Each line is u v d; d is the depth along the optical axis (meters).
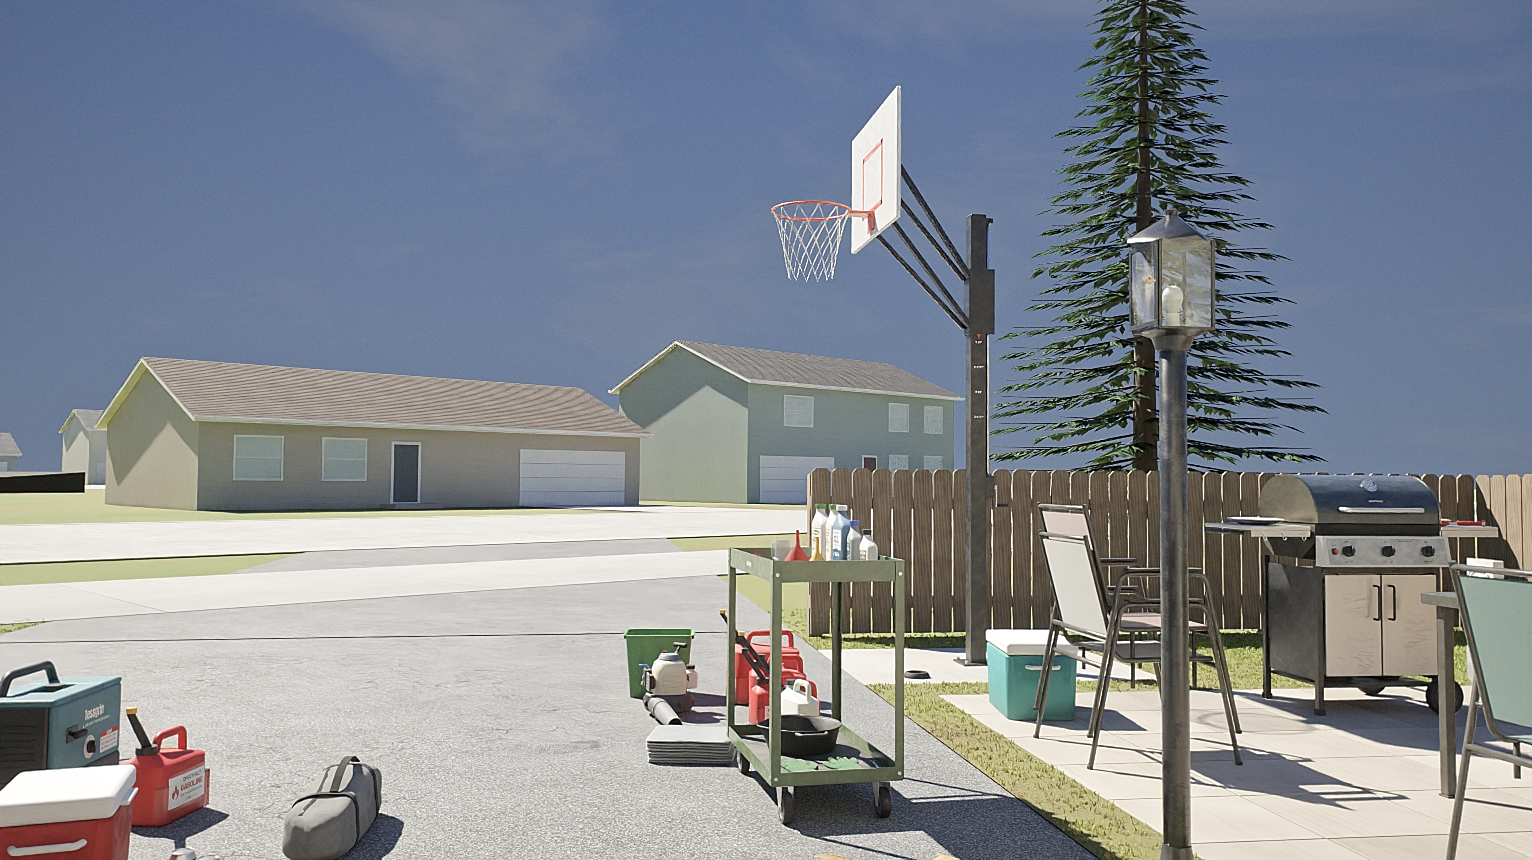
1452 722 4.243
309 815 3.405
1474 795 4.274
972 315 7.223
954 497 8.485
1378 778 4.499
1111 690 6.317
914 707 5.792
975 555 7.171
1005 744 5.001
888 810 3.873
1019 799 4.195
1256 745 5.033
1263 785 4.371
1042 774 4.498
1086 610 4.832
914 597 8.408
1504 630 3.177
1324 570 5.725
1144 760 4.738
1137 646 5.005
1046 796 4.186
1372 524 5.780
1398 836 3.776
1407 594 5.770
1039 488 8.589
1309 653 5.790
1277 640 6.054
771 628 3.823
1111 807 4.037
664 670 5.514
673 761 4.632
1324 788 4.341
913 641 8.135
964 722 5.445
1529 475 8.603
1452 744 4.239
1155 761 4.723
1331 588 5.709
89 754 4.134
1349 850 3.614
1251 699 6.097
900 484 8.426
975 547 7.174
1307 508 5.784
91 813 2.939
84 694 4.103
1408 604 5.769
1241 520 5.862
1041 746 4.966
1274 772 4.569
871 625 9.022
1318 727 5.420
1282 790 4.304
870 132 7.283
